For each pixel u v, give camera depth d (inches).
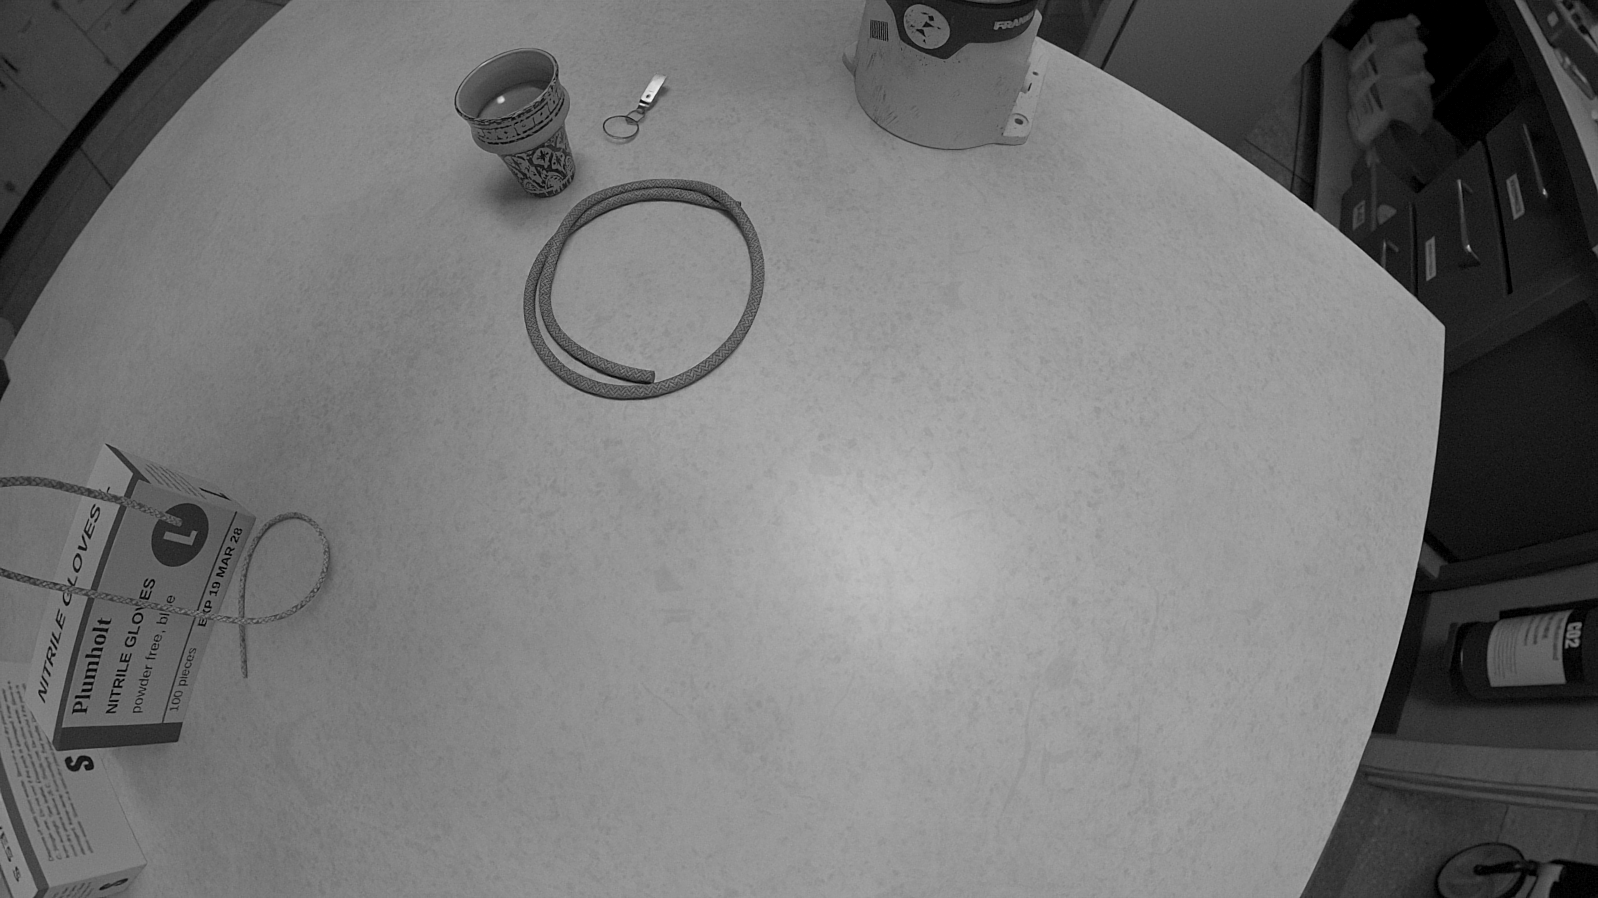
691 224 18.13
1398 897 34.20
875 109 19.09
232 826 12.63
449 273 17.65
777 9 21.23
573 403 16.49
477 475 15.89
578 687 14.46
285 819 12.90
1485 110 47.28
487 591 15.04
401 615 14.77
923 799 13.86
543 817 13.50
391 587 14.97
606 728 14.21
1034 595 15.28
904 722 14.39
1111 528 15.78
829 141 19.16
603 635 14.84
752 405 16.55
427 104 19.88
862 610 15.14
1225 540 15.71
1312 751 13.93
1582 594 23.28
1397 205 44.27
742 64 20.22
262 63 21.51
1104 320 17.53
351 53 21.17
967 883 13.23
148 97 60.52
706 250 17.87
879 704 14.51
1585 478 21.22
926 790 13.92
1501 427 24.80
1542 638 22.31
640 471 16.01
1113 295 17.79
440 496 15.70
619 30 20.86
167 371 16.70
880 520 15.77
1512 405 23.19
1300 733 14.11
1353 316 18.09
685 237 18.00
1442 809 36.32
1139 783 13.89
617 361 16.85
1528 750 22.53
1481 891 27.99
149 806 12.41
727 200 17.61
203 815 12.60
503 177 18.71
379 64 20.79
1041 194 18.79
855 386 16.75
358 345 16.95
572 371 16.43
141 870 11.66
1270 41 34.20
